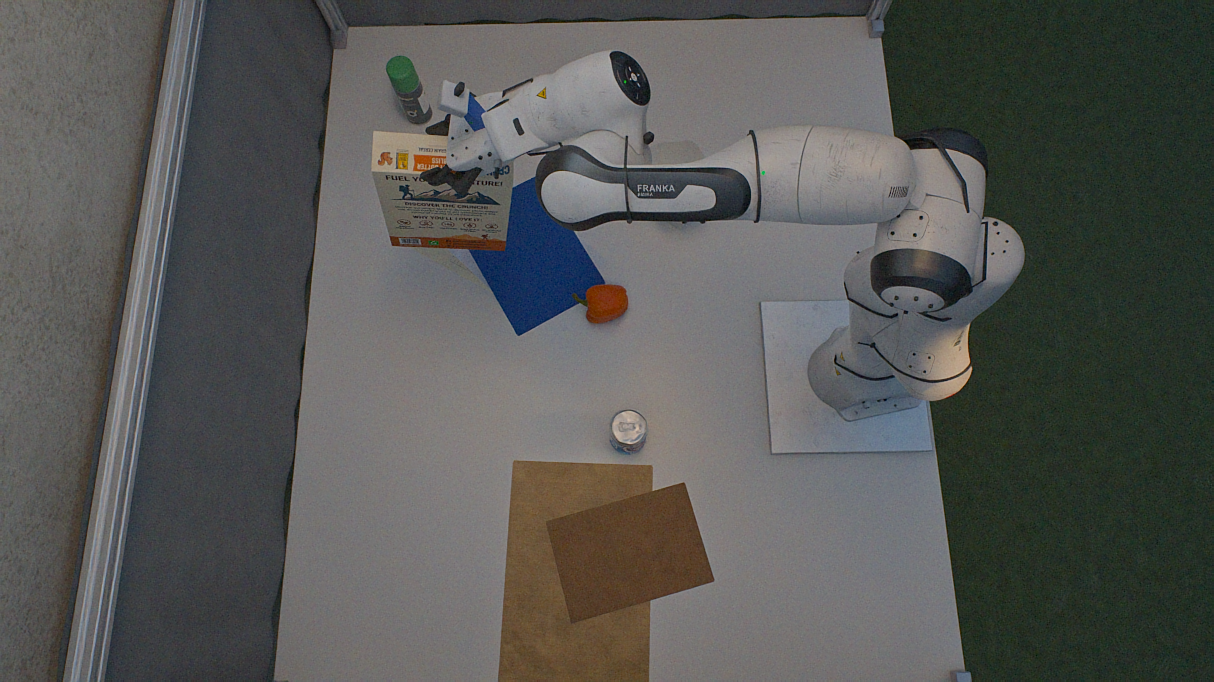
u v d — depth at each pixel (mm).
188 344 1143
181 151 1066
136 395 955
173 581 1088
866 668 1383
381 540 1454
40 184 916
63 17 951
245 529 1312
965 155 868
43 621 929
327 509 1471
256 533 1349
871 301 1173
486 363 1546
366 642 1405
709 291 1583
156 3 1141
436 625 1411
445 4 1710
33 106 904
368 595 1427
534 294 1583
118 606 969
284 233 1477
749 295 1580
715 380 1532
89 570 893
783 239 1613
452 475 1486
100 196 1022
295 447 1652
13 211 876
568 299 1579
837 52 1736
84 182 991
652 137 965
